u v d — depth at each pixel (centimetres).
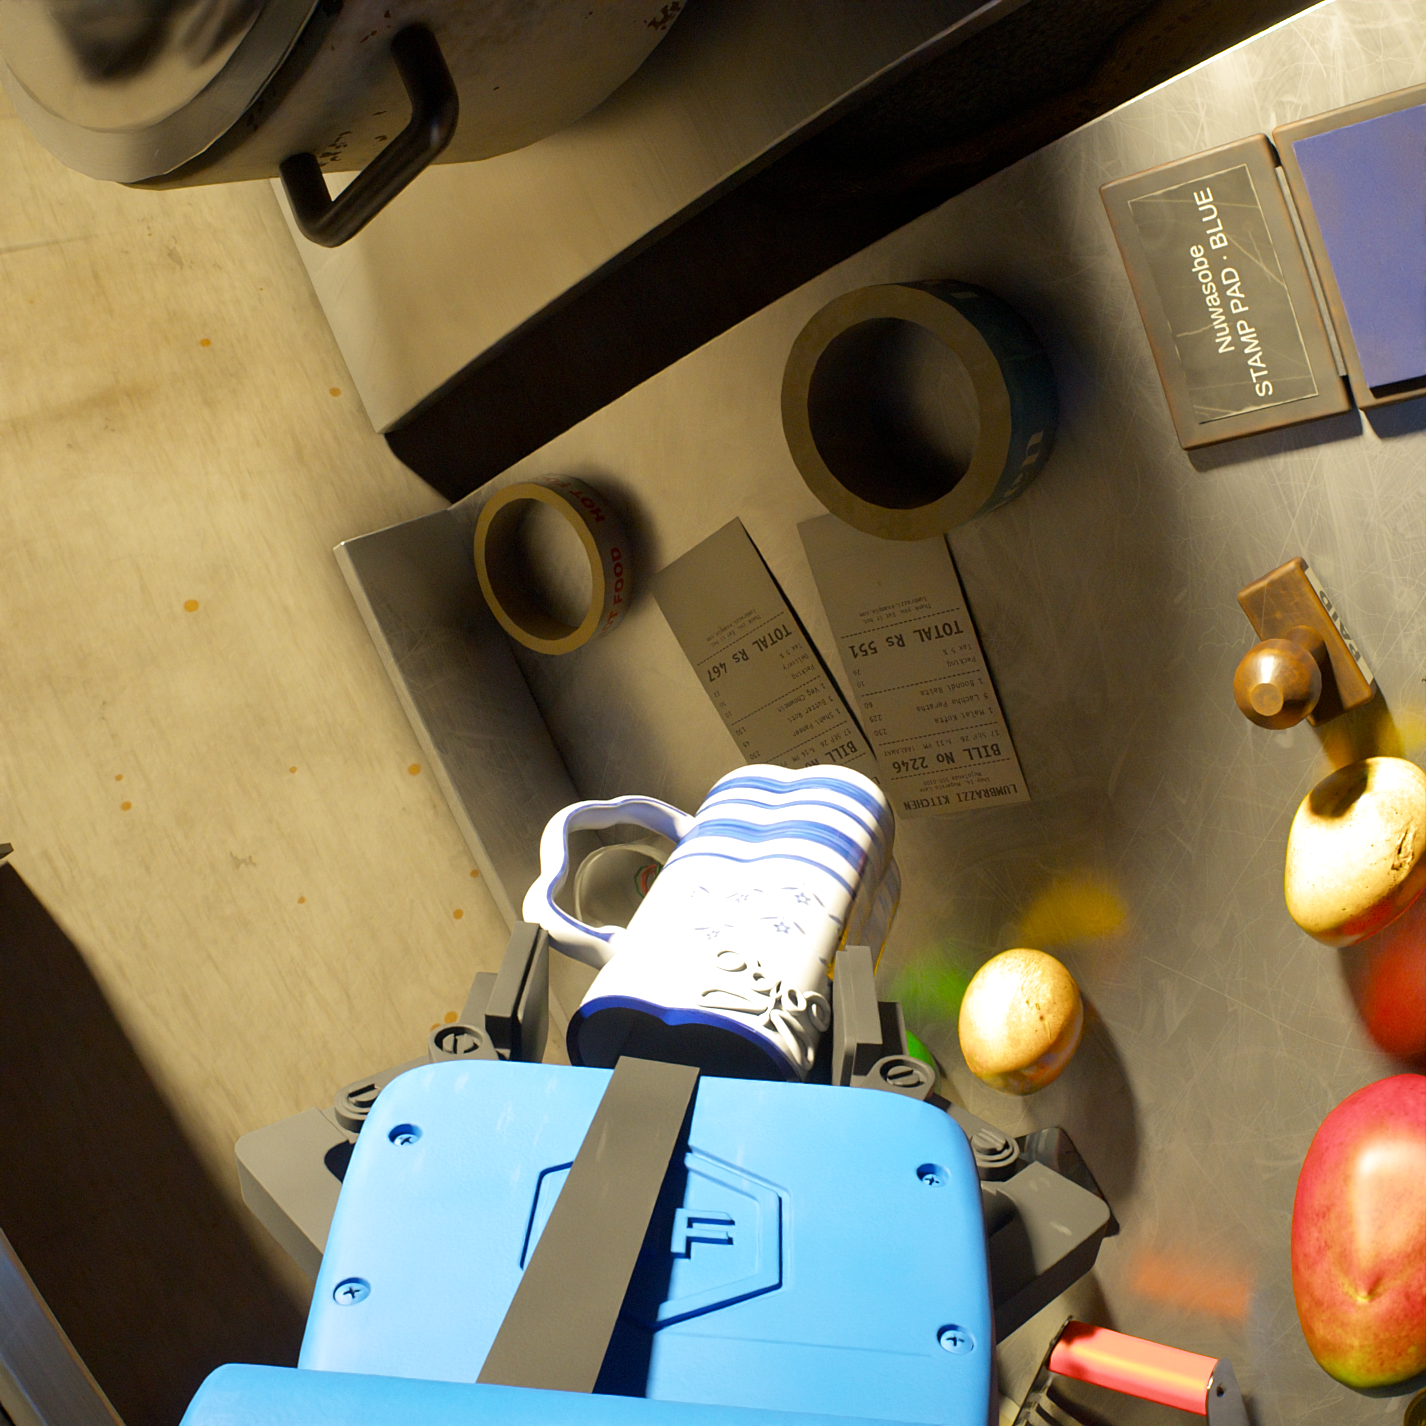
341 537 71.5
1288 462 47.5
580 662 73.5
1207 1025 57.7
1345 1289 43.1
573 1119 20.5
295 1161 21.9
